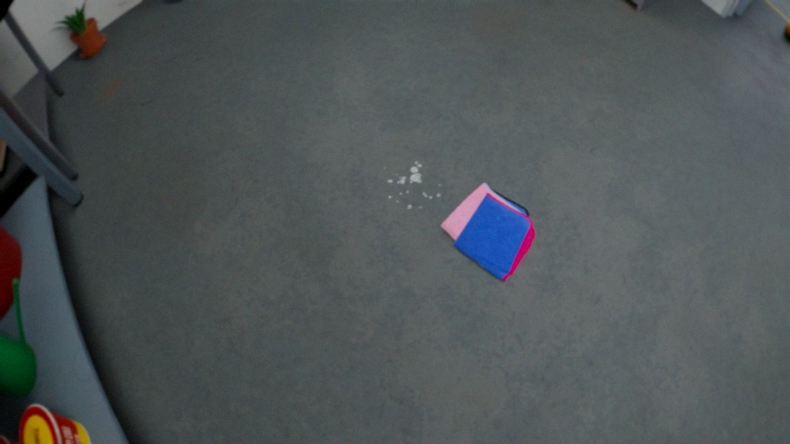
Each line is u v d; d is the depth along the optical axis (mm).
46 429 436
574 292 832
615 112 1020
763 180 964
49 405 546
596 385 762
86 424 542
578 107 1020
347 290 832
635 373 768
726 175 960
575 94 1038
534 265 853
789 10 1578
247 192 914
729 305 819
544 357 784
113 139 995
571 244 872
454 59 1075
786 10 1563
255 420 733
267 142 967
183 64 1100
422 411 747
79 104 1072
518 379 769
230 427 726
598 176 938
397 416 744
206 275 840
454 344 794
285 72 1060
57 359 581
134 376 752
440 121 988
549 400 753
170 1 1249
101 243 868
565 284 839
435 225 884
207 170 940
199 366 768
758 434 697
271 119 994
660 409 738
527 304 823
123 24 1248
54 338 596
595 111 1017
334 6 1181
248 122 993
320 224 884
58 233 880
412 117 992
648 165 957
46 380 563
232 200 907
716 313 812
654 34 1189
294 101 1016
